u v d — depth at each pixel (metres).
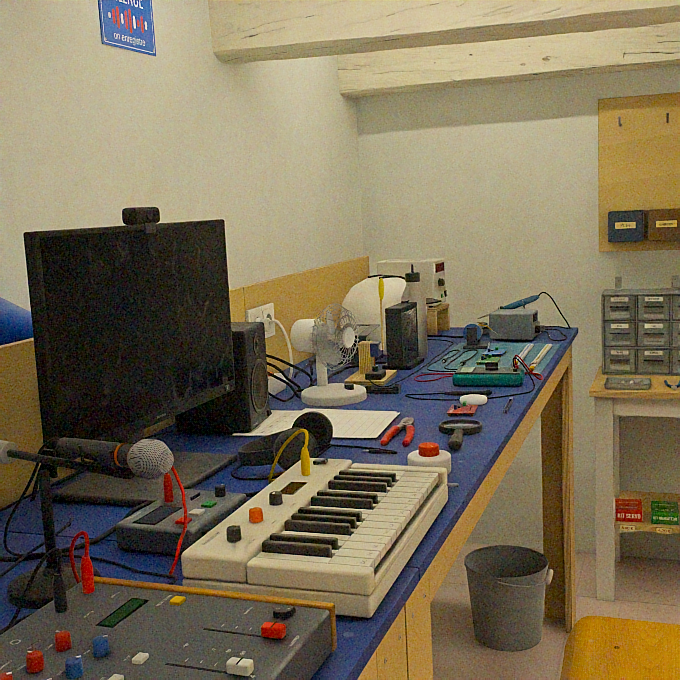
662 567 3.566
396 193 3.760
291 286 2.575
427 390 2.182
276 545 1.086
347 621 1.023
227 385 1.772
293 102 3.144
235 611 0.947
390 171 3.754
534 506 3.782
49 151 1.927
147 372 1.516
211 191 2.593
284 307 2.530
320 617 0.924
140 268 1.494
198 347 1.671
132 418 1.476
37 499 1.510
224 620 0.928
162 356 1.558
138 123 2.242
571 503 3.040
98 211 2.089
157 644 0.886
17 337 1.609
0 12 1.789
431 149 3.684
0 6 1.789
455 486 1.451
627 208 3.463
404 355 2.445
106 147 2.117
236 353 1.823
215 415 1.854
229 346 1.782
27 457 1.134
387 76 3.498
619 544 3.613
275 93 3.003
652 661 1.776
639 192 3.440
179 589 1.002
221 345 1.752
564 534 3.030
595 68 3.267
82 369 1.355
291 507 1.218
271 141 2.975
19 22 1.840
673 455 3.568
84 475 1.631
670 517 3.226
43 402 1.296
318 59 3.360
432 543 1.236
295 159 3.163
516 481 3.790
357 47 2.524
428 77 3.450
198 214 2.524
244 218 2.792
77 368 1.344
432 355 2.641
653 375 3.382
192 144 2.491
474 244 3.689
